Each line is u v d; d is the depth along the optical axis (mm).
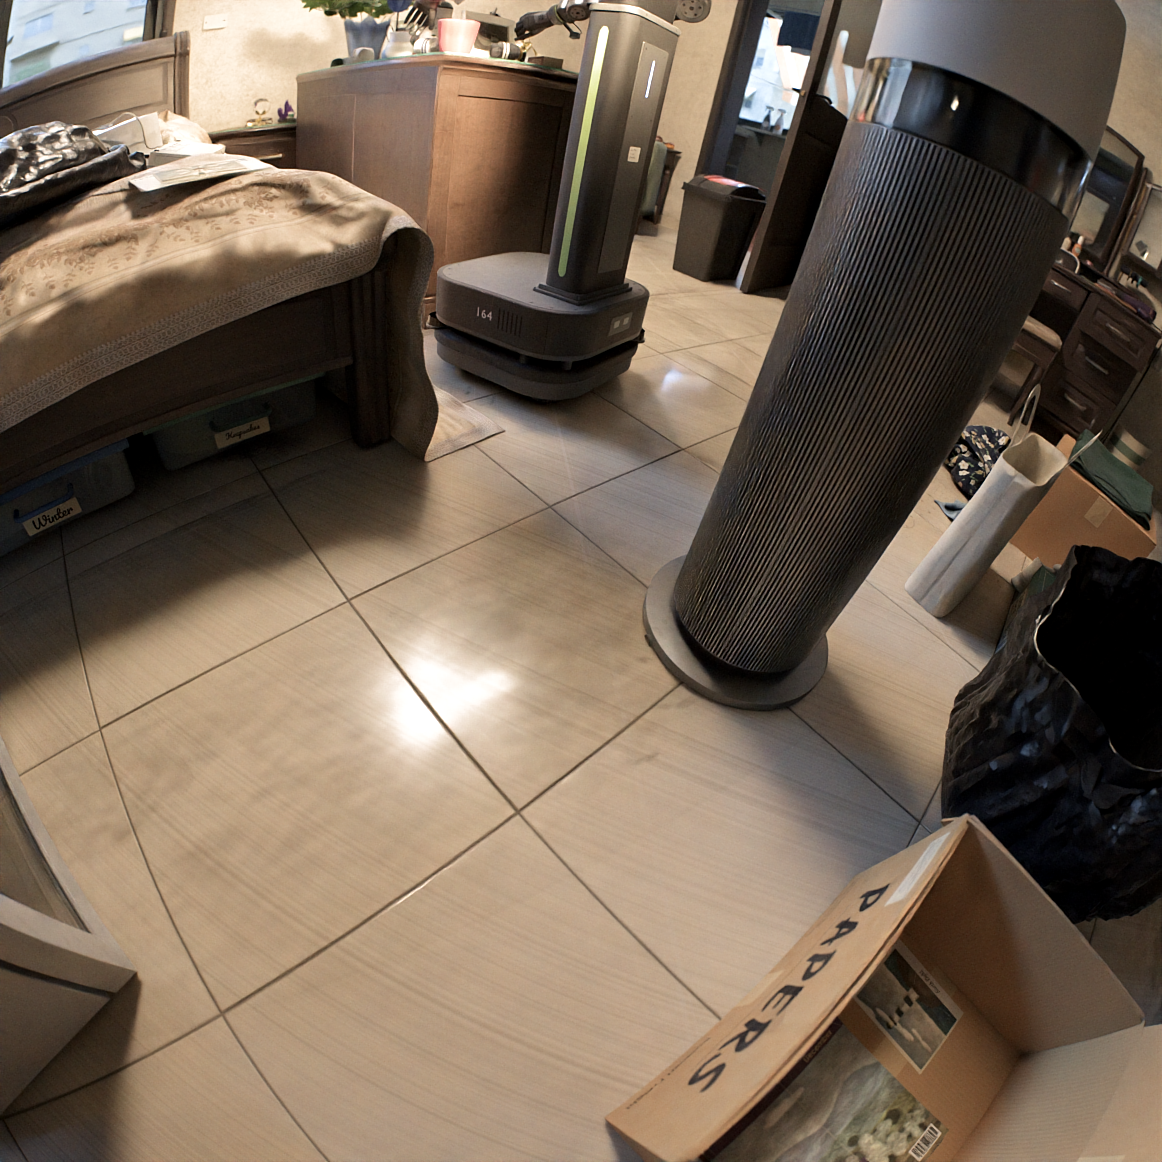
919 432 467
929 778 724
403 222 696
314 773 598
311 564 817
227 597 743
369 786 602
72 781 503
